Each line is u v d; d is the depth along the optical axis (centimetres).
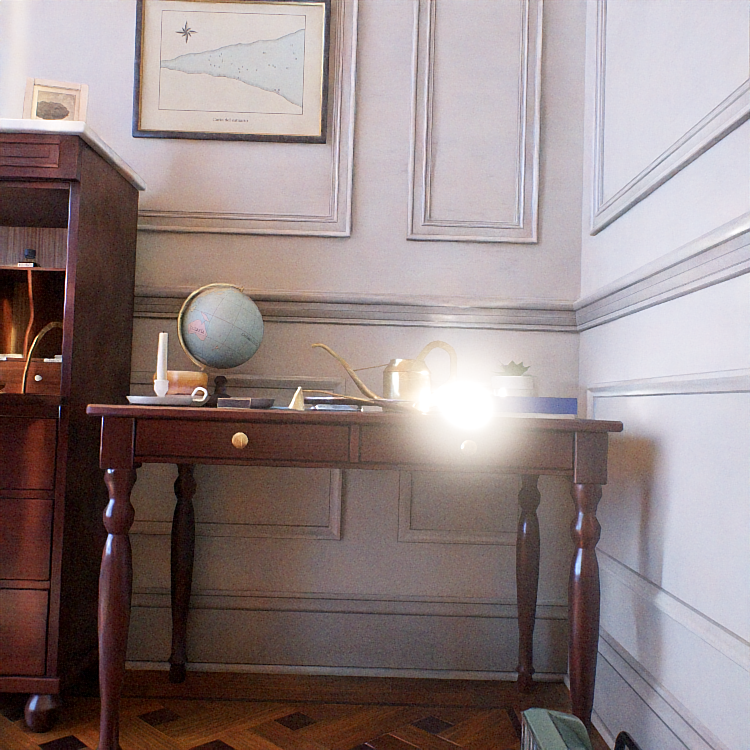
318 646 210.9
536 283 217.4
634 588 161.8
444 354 216.4
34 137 168.1
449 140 218.9
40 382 186.7
